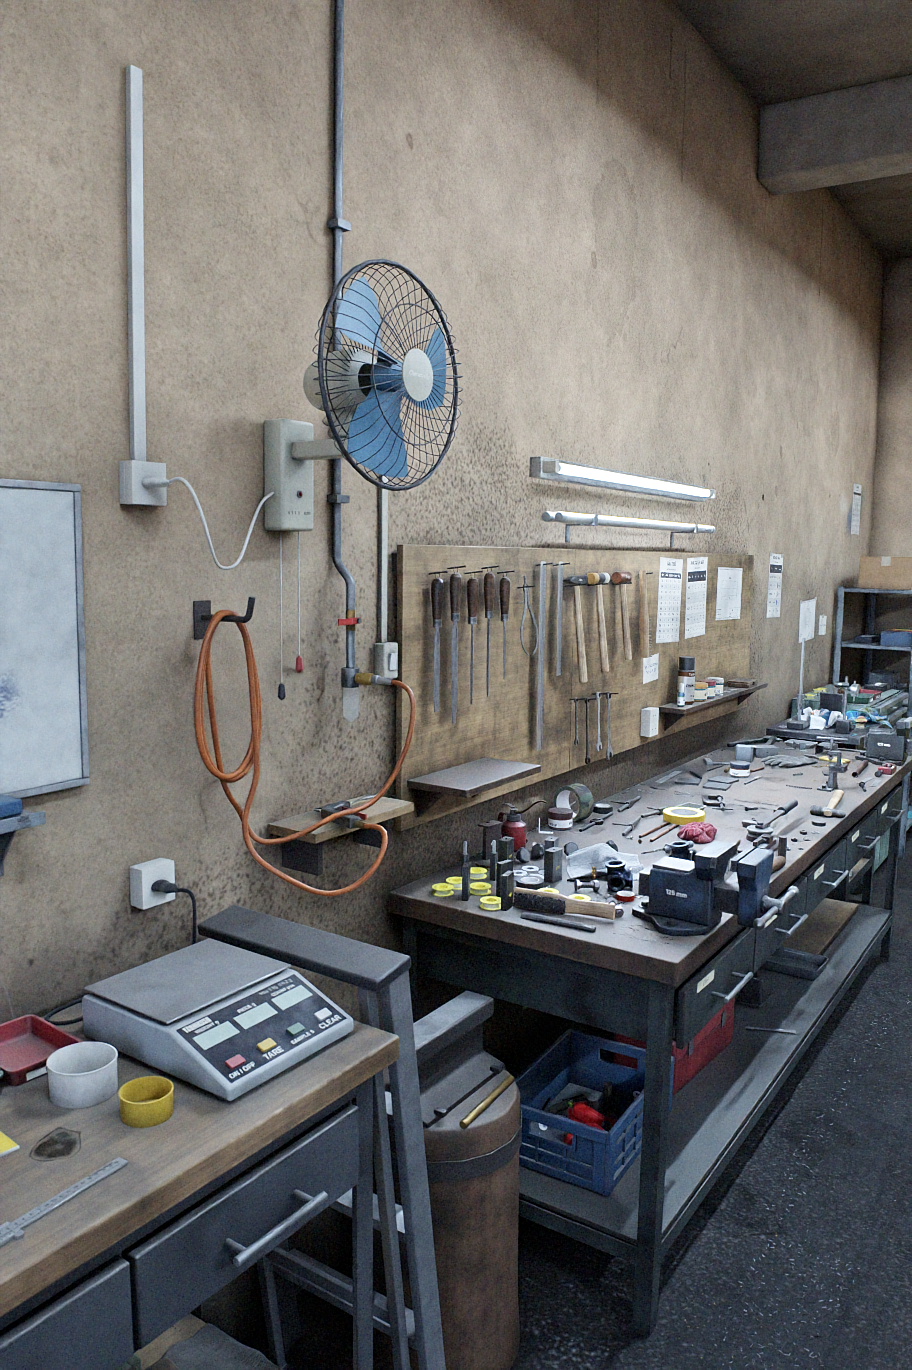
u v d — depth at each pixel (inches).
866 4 128.37
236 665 75.06
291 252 76.20
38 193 58.53
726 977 88.39
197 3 66.75
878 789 136.37
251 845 72.56
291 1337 79.85
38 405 59.82
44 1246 41.36
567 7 107.25
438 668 92.81
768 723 188.63
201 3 67.03
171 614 69.57
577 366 115.37
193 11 66.55
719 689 151.21
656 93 127.37
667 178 132.08
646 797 129.50
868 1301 86.27
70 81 59.52
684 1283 88.65
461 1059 80.97
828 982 133.89
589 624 120.11
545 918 84.50
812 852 108.49
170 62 65.41
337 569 82.46
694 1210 89.08
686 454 144.66
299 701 81.10
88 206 61.39
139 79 62.92
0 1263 40.23
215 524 72.22
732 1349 80.90
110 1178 46.17
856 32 135.56
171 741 70.47
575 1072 106.26
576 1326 83.43
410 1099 64.88
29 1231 42.27
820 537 209.26
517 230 102.46
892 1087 122.68
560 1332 82.74
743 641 168.37
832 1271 90.13
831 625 222.74
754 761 153.49
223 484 72.54
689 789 134.29
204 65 67.75
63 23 58.75
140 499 64.95
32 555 59.83
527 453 107.63
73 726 63.17
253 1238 52.06
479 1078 80.03
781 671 193.03
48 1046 58.38
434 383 70.75
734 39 138.67
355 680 82.37
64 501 61.33
